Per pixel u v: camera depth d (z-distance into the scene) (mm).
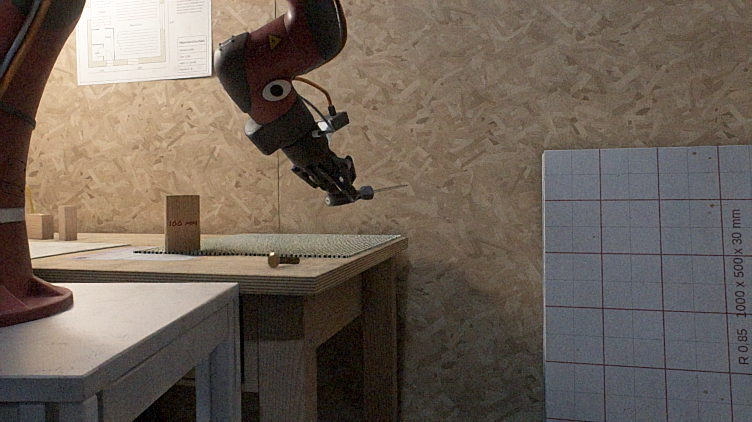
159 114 1527
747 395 956
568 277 1057
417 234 1362
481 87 1309
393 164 1370
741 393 958
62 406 330
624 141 1237
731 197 1010
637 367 1004
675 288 1009
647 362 1001
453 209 1338
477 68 1310
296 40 807
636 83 1226
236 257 960
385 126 1371
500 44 1294
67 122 1603
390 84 1363
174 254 1013
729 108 1183
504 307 1318
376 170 1381
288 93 855
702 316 991
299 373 780
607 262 1044
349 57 1386
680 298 1004
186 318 492
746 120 1176
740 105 1177
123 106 1554
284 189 1444
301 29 801
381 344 1301
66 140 1607
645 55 1219
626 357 1011
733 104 1181
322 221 1422
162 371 446
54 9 505
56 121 1613
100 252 1059
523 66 1284
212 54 1479
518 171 1296
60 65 1601
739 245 994
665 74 1211
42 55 503
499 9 1291
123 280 819
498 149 1305
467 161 1325
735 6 1172
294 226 1442
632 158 1062
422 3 1335
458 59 1320
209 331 559
